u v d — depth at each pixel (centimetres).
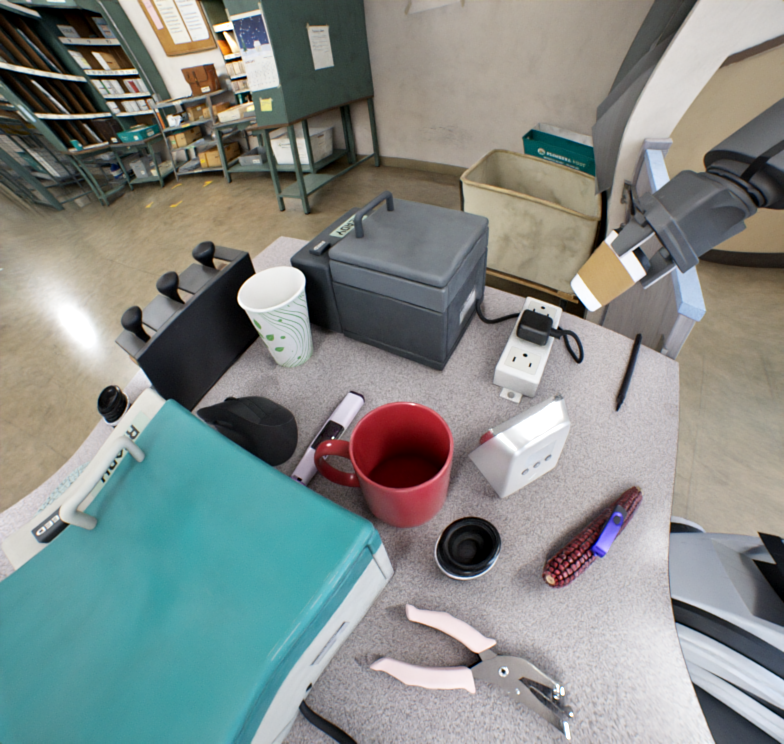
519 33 176.1
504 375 43.3
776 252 189.8
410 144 289.4
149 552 18.6
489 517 35.2
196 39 281.2
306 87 197.2
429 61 213.6
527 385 42.4
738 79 158.1
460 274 40.6
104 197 416.9
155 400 30.1
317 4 173.0
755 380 138.2
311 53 183.2
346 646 27.4
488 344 49.5
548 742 21.8
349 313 47.8
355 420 44.0
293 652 16.3
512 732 22.1
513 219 150.0
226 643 15.1
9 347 215.6
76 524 18.5
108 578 17.4
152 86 330.8
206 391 48.0
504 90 206.7
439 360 45.4
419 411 33.4
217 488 21.9
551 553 31.4
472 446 35.8
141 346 37.3
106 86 358.3
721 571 42.3
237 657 14.7
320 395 46.7
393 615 29.5
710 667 46.0
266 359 51.3
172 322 39.5
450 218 44.2
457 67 208.3
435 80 226.1
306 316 46.3
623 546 29.8
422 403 44.7
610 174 111.1
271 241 245.1
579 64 172.8
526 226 149.2
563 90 185.4
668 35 113.9
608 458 37.0
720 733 66.5
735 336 157.7
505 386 44.5
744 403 130.6
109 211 405.8
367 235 42.9
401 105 260.4
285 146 293.2
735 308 172.4
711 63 76.3
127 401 44.0
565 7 163.6
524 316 44.7
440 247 40.2
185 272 45.7
